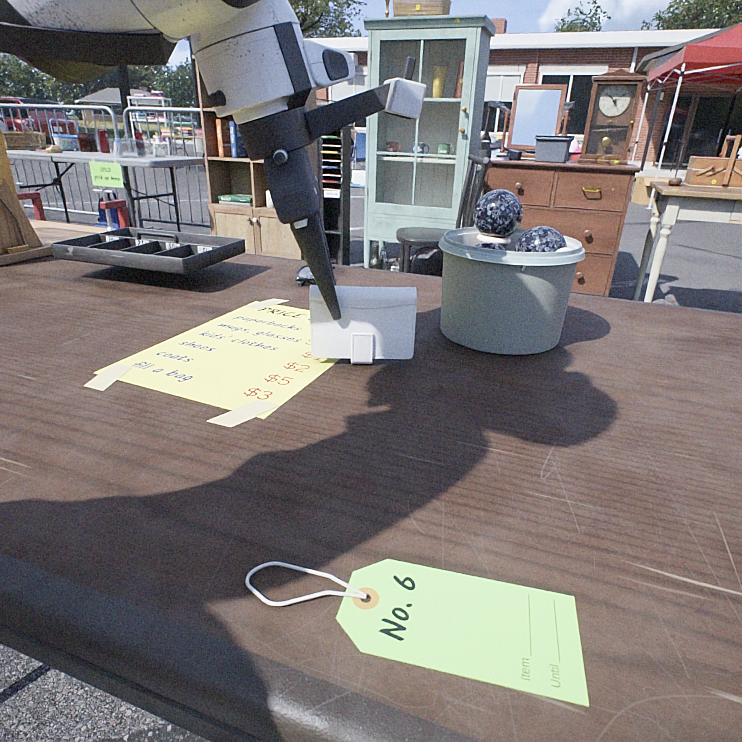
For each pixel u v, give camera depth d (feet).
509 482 1.215
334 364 1.795
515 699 0.747
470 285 1.868
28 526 1.032
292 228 1.494
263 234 12.558
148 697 0.825
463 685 0.763
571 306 2.507
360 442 1.350
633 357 1.942
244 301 2.410
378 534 1.044
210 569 0.947
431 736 0.697
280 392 1.589
